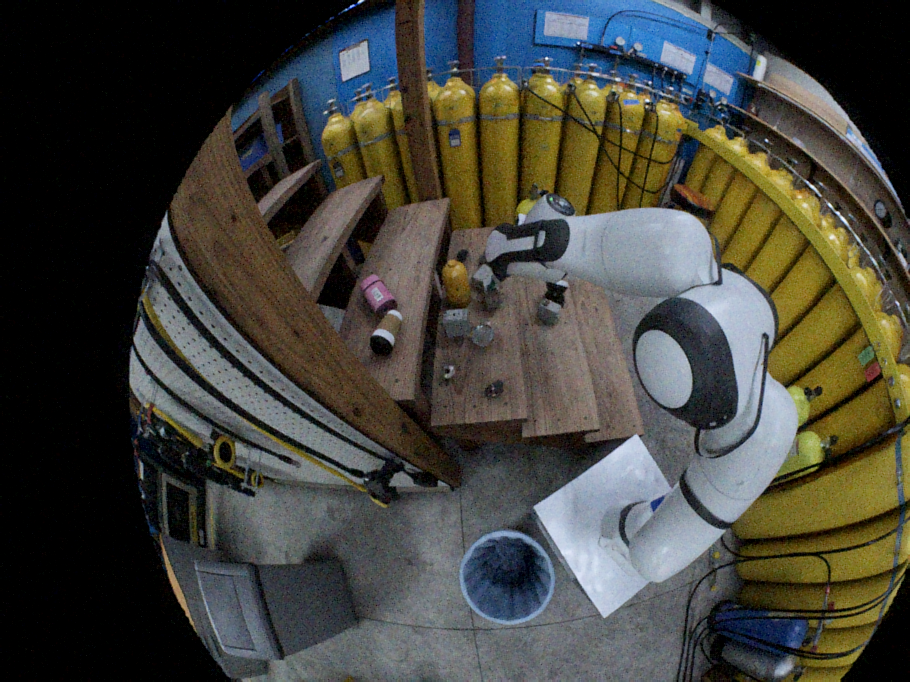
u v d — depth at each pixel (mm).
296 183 488
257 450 509
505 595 793
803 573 572
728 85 727
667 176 1524
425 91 522
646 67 838
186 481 623
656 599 1007
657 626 942
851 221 397
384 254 774
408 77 429
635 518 523
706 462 258
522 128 1065
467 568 698
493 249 447
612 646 904
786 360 1032
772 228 973
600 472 755
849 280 497
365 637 811
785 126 628
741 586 996
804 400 769
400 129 871
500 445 1299
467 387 783
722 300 188
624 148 1098
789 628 426
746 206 1106
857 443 561
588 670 846
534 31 647
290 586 547
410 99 516
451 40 630
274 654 260
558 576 1059
